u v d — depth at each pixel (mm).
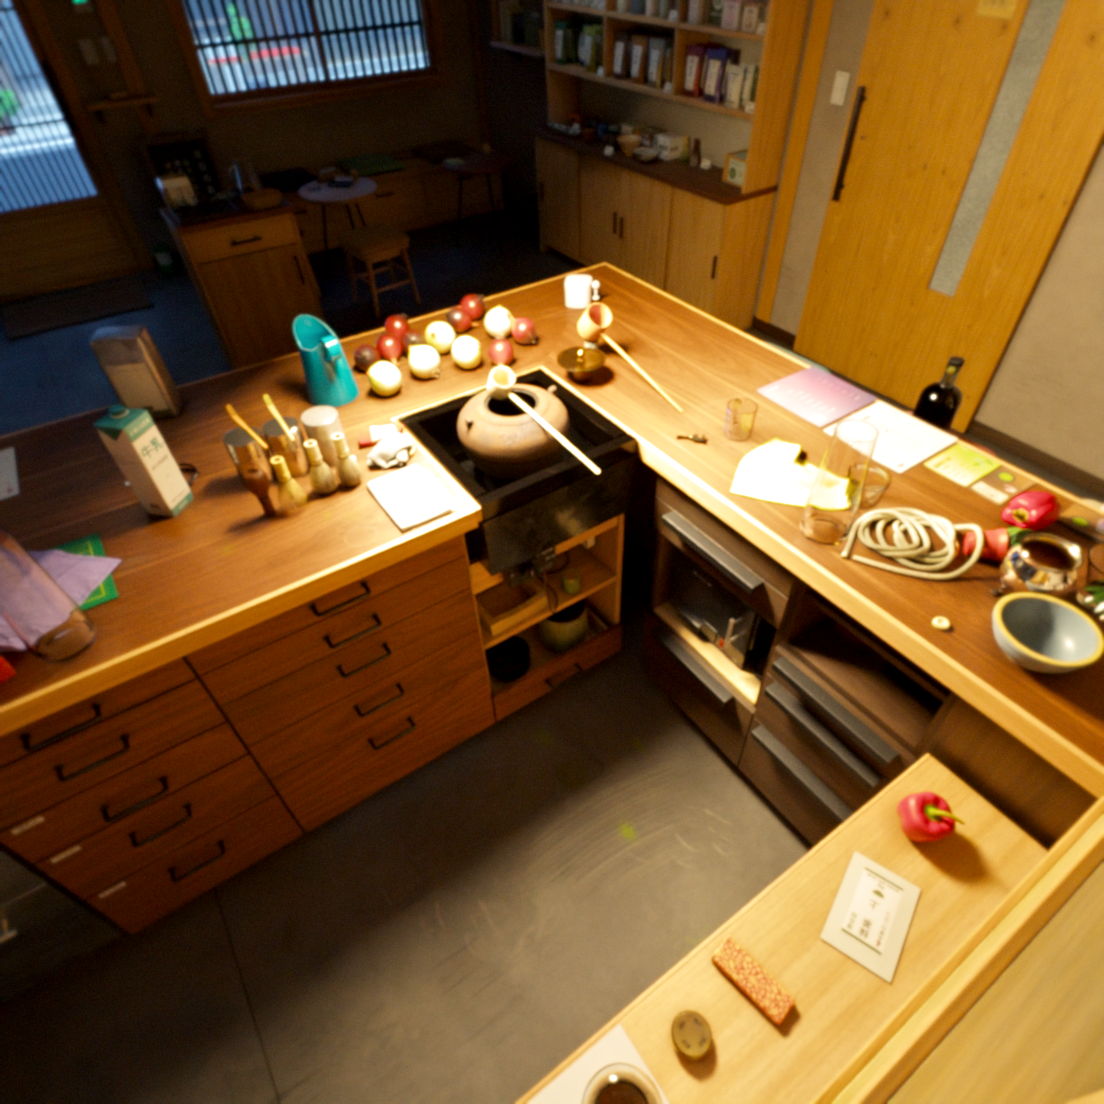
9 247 4431
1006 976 332
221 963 1695
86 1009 1631
